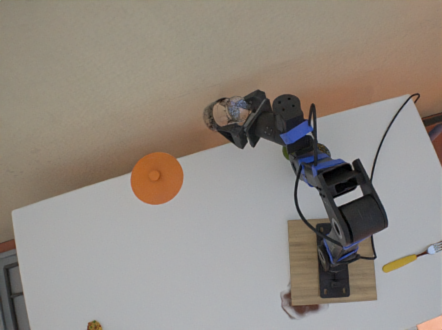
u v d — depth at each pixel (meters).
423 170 1.089
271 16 0.875
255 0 0.808
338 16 0.945
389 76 1.364
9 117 0.903
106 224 1.054
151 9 0.740
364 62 1.214
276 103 0.838
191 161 1.097
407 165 1.093
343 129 1.119
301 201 1.069
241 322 0.993
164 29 0.808
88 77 0.874
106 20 0.726
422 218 1.056
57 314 0.995
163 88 1.024
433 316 0.994
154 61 0.903
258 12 0.849
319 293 0.995
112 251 1.037
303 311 0.999
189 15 0.792
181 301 1.006
